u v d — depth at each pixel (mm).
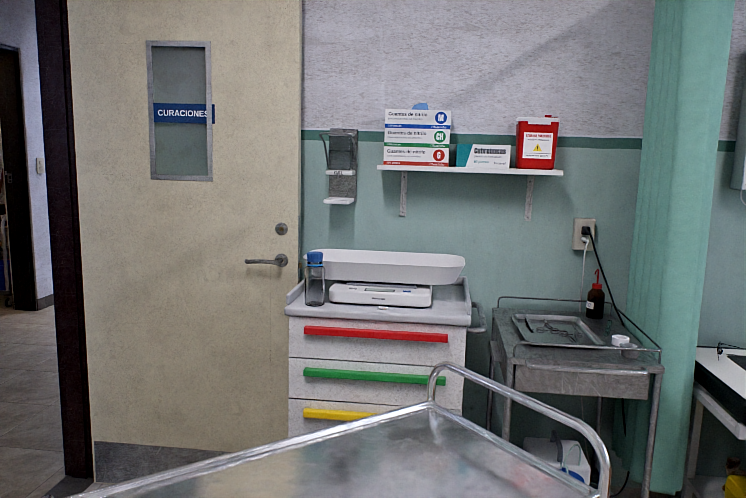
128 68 2250
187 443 2484
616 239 2319
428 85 2298
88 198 2352
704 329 2340
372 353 1968
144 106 2268
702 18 1811
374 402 1996
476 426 1492
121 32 2231
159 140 2301
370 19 2281
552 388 1832
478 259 2389
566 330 2090
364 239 2424
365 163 2373
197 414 2457
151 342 2426
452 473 1297
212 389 2431
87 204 2357
